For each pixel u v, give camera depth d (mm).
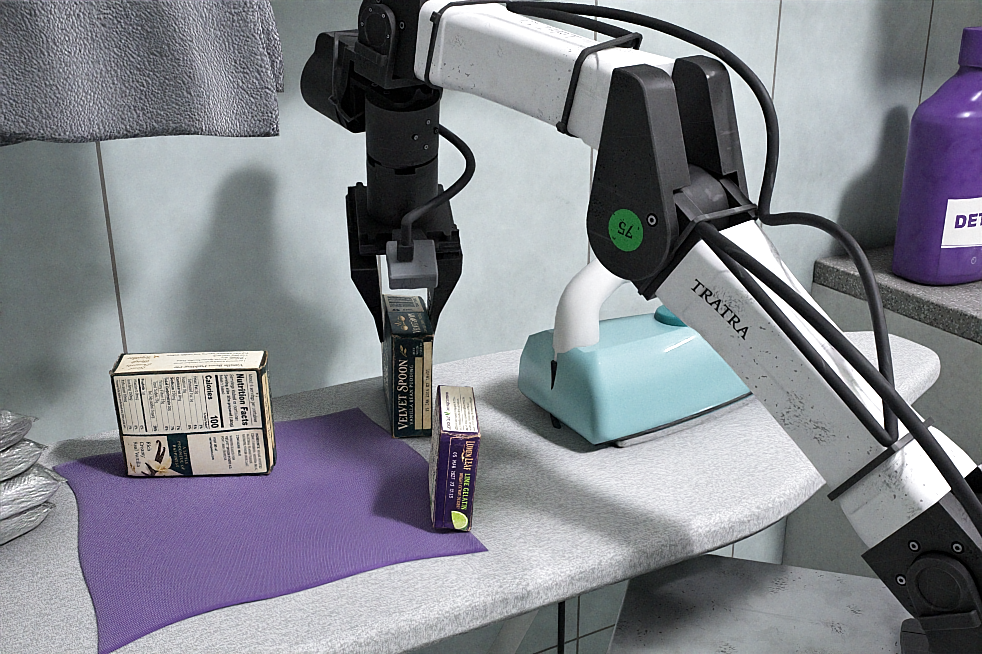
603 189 656
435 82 756
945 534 572
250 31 730
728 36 1193
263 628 637
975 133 1199
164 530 739
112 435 878
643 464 834
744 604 755
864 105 1328
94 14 688
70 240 920
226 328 1013
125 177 926
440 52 744
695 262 638
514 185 1118
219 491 789
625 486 801
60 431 967
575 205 1164
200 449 799
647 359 863
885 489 593
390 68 773
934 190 1228
